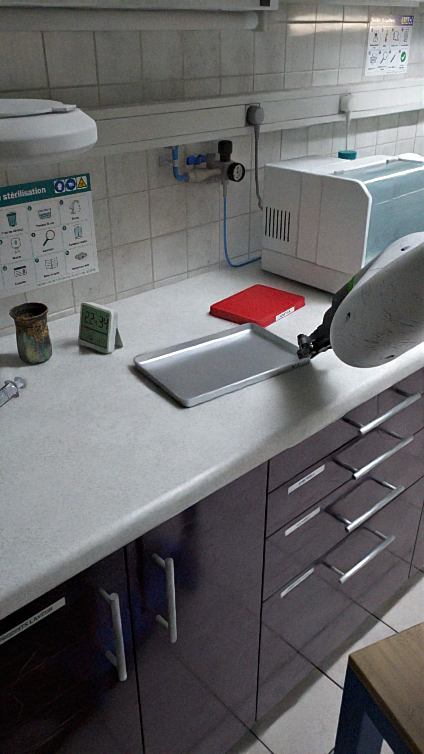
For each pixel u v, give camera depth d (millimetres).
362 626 1733
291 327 1308
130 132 1253
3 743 830
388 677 674
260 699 1338
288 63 1542
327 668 1620
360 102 1704
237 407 1033
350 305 794
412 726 627
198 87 1386
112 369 1150
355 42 1679
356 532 1369
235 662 1199
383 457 1228
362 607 1558
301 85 1599
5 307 1258
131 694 995
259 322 1292
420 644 710
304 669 1445
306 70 1594
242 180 1578
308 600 1325
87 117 658
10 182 1174
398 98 1813
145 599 930
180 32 1306
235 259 1663
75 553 755
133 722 1029
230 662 1185
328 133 1736
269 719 1502
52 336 1275
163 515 840
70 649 855
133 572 888
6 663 781
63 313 1357
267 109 1481
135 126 1256
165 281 1523
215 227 1572
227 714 1256
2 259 1216
